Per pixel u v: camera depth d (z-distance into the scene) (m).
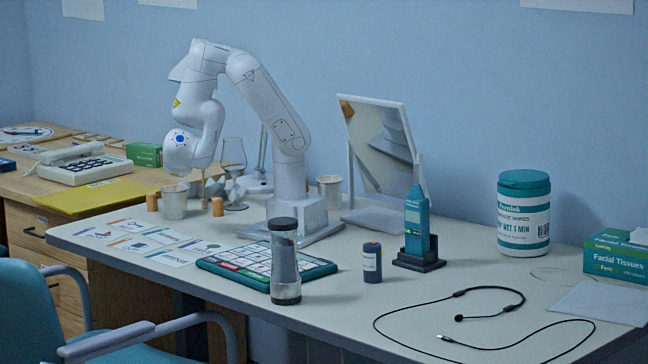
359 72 3.247
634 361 2.813
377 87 3.211
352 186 3.131
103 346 2.516
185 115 2.846
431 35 3.041
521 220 2.744
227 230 3.053
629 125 2.689
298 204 2.933
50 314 2.478
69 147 3.678
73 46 4.201
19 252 3.588
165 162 2.921
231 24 3.579
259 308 2.525
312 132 3.428
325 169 3.422
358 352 2.334
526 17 2.824
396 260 2.745
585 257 2.648
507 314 2.434
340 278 2.676
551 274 2.654
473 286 2.598
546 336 2.317
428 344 2.299
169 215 3.154
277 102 2.786
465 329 2.365
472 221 3.074
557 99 2.811
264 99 2.776
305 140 2.832
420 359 2.232
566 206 2.857
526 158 2.911
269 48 3.482
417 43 3.080
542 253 2.776
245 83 2.762
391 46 3.145
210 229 3.066
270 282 2.533
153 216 3.197
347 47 3.259
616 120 2.710
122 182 3.526
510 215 2.753
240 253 2.798
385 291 2.587
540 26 2.802
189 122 2.856
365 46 3.211
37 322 2.488
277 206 2.943
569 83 2.778
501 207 2.771
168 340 3.587
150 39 3.877
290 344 3.699
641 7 2.606
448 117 3.058
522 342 2.293
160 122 3.933
